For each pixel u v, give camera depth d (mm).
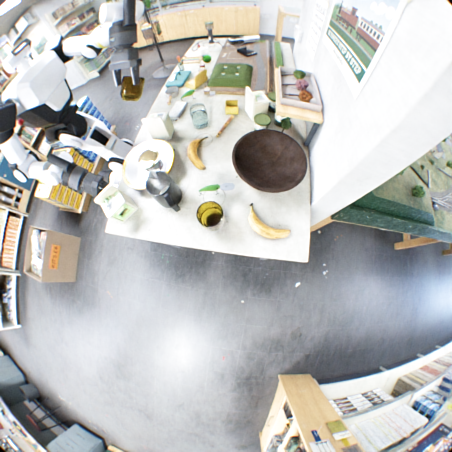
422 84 92
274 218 565
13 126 260
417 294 1114
